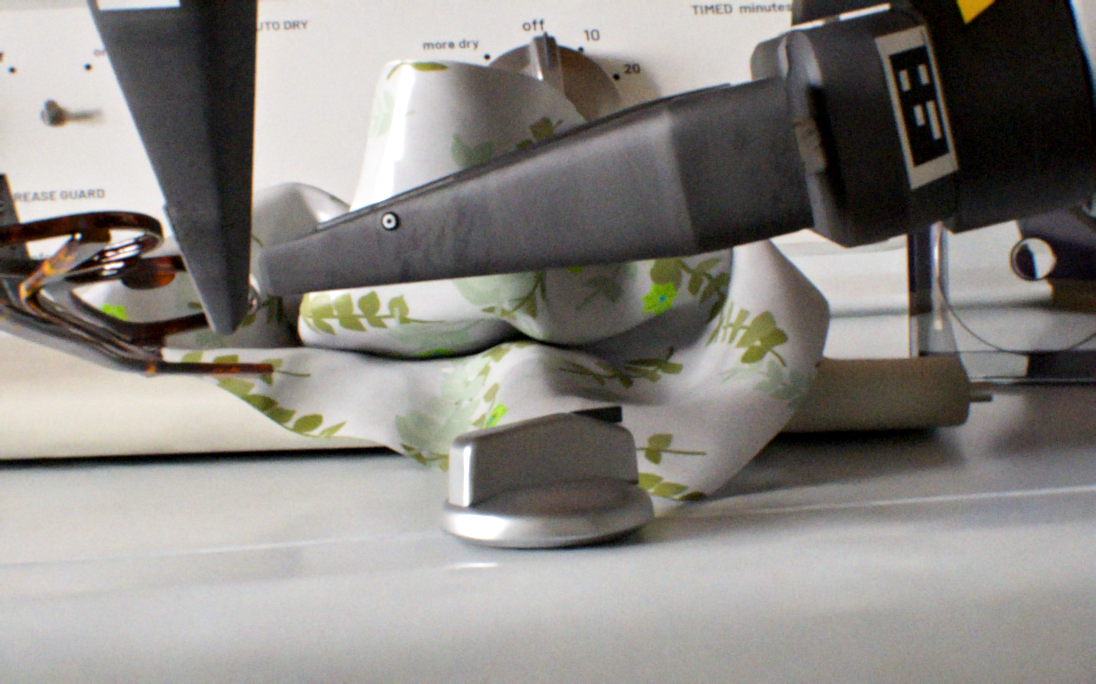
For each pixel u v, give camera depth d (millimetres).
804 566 470
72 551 504
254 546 501
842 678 467
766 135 429
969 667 471
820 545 477
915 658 469
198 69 459
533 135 600
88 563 493
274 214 656
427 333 609
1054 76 476
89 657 445
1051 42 477
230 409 612
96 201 965
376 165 594
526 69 997
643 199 433
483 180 441
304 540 504
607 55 1017
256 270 652
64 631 446
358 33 1007
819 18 492
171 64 460
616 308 605
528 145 560
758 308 583
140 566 487
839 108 438
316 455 634
